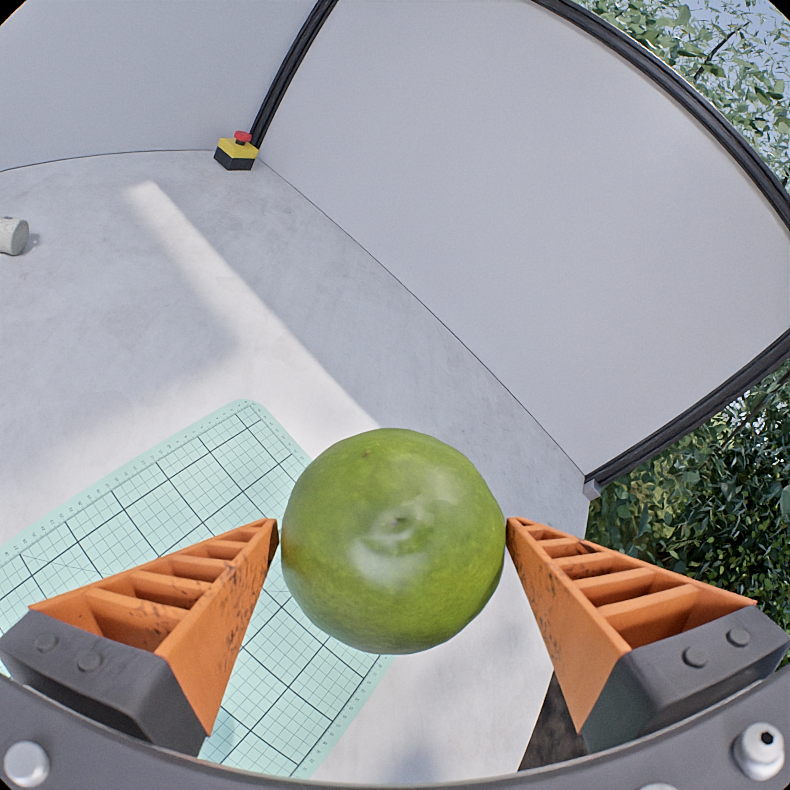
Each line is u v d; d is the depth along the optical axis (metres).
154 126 0.508
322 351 0.494
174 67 0.427
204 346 0.390
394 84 0.546
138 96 0.424
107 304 0.339
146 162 0.521
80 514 0.222
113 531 0.233
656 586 0.063
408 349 0.609
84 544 0.213
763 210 0.345
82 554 0.207
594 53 0.369
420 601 0.077
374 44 0.516
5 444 0.204
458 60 0.475
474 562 0.084
